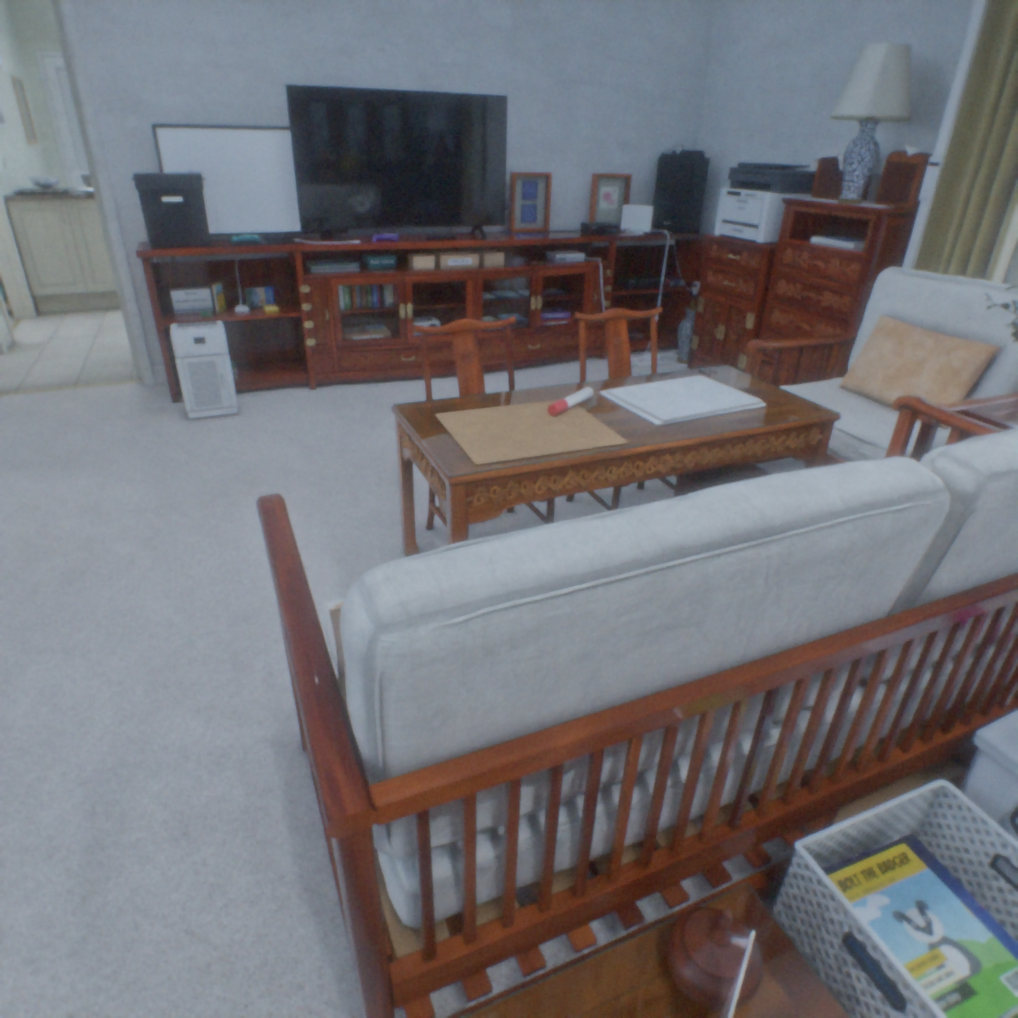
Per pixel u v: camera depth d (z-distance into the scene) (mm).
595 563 722
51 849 1360
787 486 859
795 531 815
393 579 679
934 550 1038
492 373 4291
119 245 3569
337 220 3725
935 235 3125
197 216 3327
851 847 1213
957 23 2980
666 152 4600
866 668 1203
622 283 4623
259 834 1407
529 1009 966
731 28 4192
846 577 916
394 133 3642
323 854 1372
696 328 4356
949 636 1132
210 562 2309
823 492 859
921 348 2510
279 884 1313
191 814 1444
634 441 1936
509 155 4192
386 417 3563
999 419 1920
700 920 991
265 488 2808
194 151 3403
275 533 1203
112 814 1437
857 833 1194
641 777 1053
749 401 2203
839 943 1064
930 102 3156
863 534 868
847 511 850
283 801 1481
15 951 1183
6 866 1324
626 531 764
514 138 4158
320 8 3469
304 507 2672
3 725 1644
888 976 976
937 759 1318
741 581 812
